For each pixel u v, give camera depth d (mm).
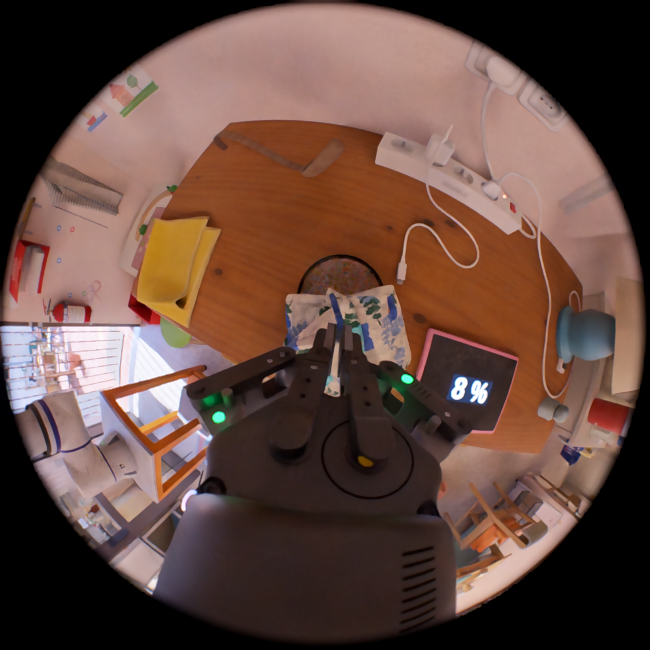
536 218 212
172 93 133
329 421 67
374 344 205
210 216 281
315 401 68
